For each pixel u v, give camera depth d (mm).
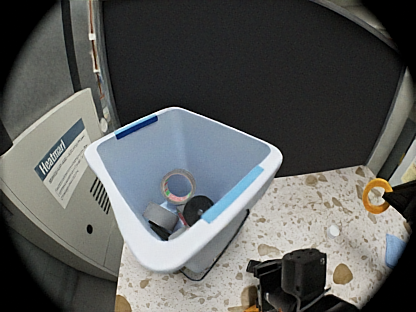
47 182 336
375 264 266
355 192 556
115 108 438
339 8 229
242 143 331
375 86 395
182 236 158
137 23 295
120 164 368
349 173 662
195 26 322
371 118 498
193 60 382
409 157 657
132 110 455
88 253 467
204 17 307
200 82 423
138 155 400
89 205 571
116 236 753
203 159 452
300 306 119
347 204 514
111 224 732
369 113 481
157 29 316
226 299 312
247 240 465
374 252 303
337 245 385
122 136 345
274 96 455
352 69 370
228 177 411
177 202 454
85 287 771
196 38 344
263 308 202
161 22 305
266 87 437
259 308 214
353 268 294
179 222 505
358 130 541
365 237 367
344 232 417
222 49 367
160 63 379
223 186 442
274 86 435
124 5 251
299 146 579
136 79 398
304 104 470
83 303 642
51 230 307
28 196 243
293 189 621
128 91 416
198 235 160
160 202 525
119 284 321
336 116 497
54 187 368
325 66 380
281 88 438
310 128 530
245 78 420
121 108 446
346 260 327
